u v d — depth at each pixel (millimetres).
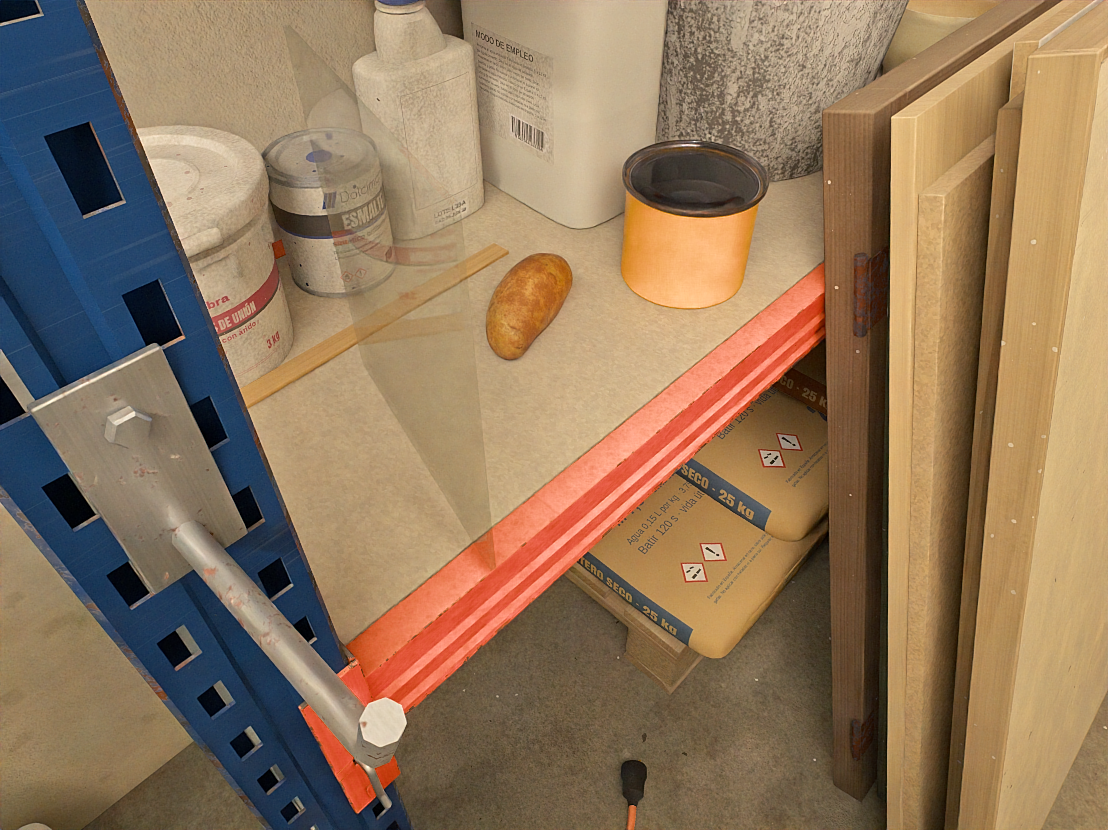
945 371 642
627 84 722
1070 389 582
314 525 543
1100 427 695
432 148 739
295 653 254
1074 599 832
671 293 701
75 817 1120
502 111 783
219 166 585
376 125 706
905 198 566
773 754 1220
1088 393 627
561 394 635
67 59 195
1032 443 575
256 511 369
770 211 833
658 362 663
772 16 728
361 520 546
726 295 714
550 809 1163
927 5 1069
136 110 712
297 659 253
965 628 801
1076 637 908
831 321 744
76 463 247
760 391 742
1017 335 541
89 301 231
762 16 730
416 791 1180
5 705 934
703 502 1269
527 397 633
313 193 648
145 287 276
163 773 1197
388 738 198
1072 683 981
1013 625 677
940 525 738
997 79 610
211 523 301
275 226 878
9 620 880
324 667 253
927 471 686
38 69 192
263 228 597
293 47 790
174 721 1174
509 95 762
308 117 841
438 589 507
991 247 582
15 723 958
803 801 1172
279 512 333
